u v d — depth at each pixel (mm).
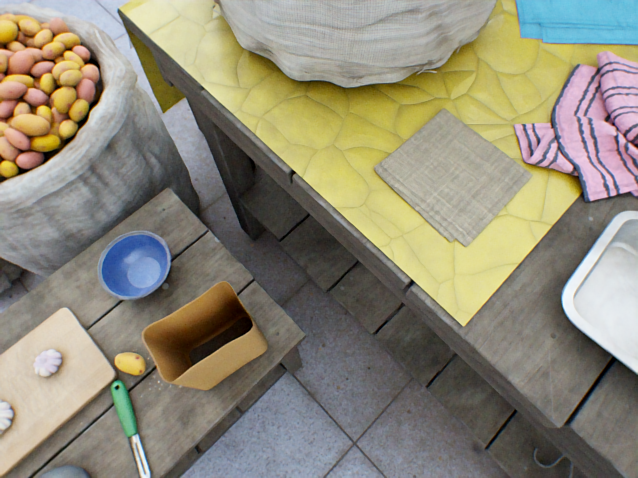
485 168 533
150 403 706
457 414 889
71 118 769
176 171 1075
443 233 500
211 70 593
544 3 647
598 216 516
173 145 1075
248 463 1113
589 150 532
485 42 619
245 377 724
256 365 731
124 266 789
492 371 459
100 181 816
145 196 948
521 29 629
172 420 696
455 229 501
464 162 536
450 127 557
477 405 896
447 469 1113
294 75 559
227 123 585
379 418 1159
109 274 762
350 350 1228
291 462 1115
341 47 494
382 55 504
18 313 761
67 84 757
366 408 1168
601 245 459
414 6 449
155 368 739
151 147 931
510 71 599
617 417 429
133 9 636
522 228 506
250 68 596
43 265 969
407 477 1105
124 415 683
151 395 711
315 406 1169
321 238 1039
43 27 840
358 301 979
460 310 467
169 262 749
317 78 563
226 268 798
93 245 812
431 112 570
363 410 1166
